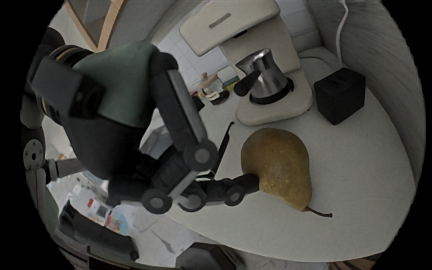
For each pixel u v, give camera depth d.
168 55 0.056
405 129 0.058
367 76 0.146
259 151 0.123
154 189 0.054
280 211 0.130
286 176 0.107
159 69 0.054
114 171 0.052
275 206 0.138
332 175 0.118
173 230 1.169
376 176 0.075
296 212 0.118
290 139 0.119
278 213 0.130
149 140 0.913
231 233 0.141
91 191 2.221
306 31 0.342
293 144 0.115
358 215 0.068
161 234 1.191
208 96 0.434
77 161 0.393
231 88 0.486
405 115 0.056
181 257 0.656
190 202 0.080
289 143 0.115
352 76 0.123
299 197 0.105
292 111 0.206
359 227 0.058
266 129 0.142
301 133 0.189
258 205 0.152
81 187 1.841
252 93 0.274
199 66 0.616
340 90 0.126
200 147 0.063
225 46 0.293
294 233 0.101
